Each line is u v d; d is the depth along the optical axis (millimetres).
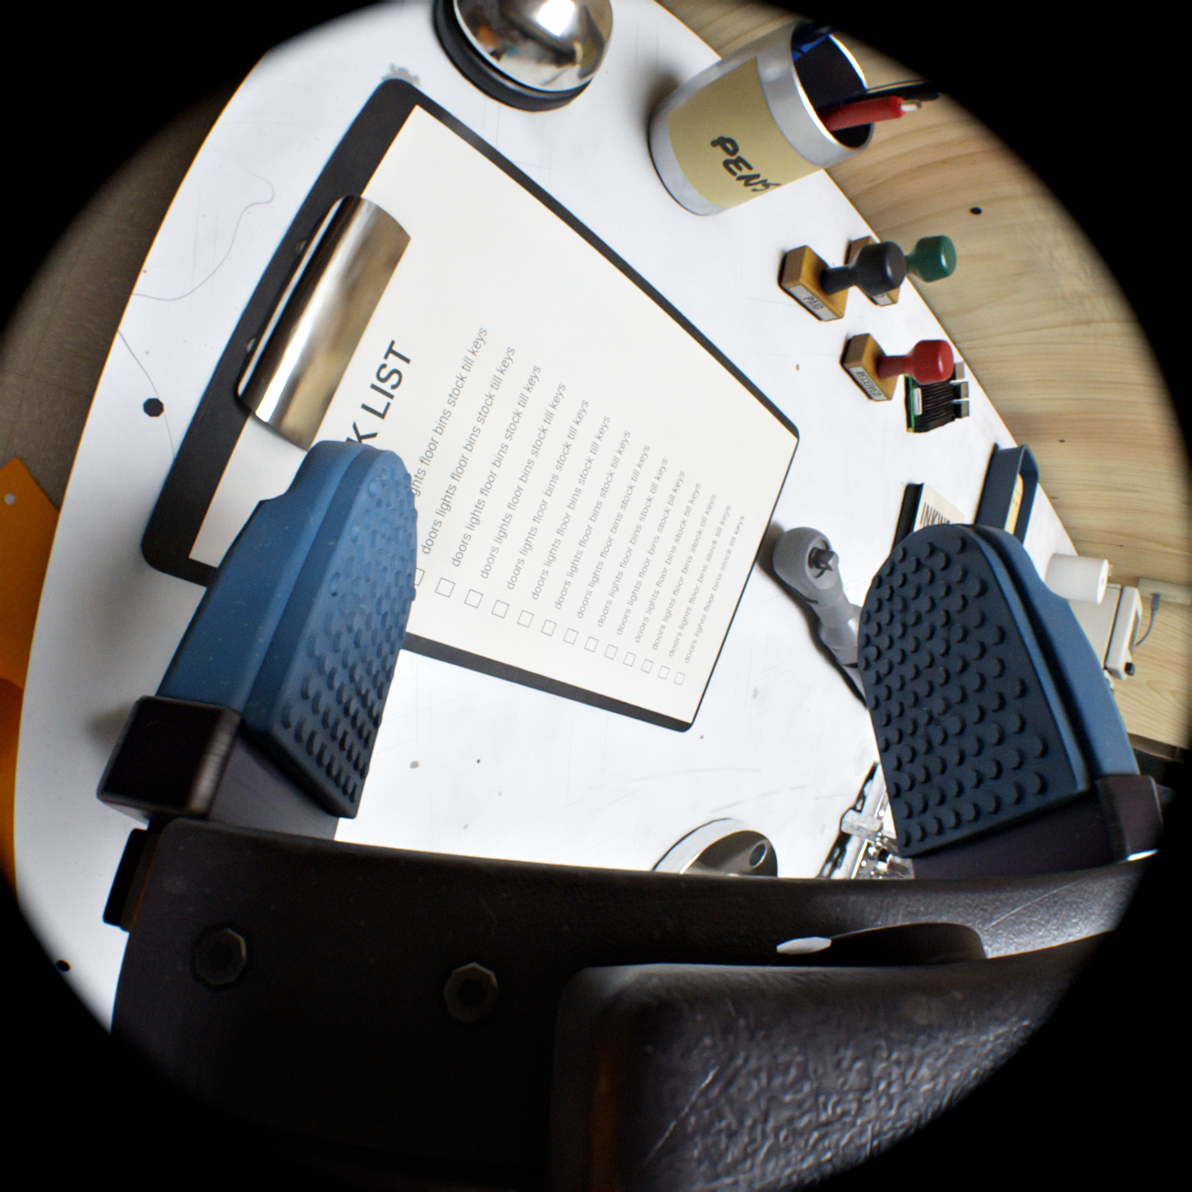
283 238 192
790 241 346
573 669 302
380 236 201
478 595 263
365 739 83
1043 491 729
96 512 178
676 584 335
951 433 521
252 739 53
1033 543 734
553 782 314
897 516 481
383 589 84
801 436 384
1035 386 510
